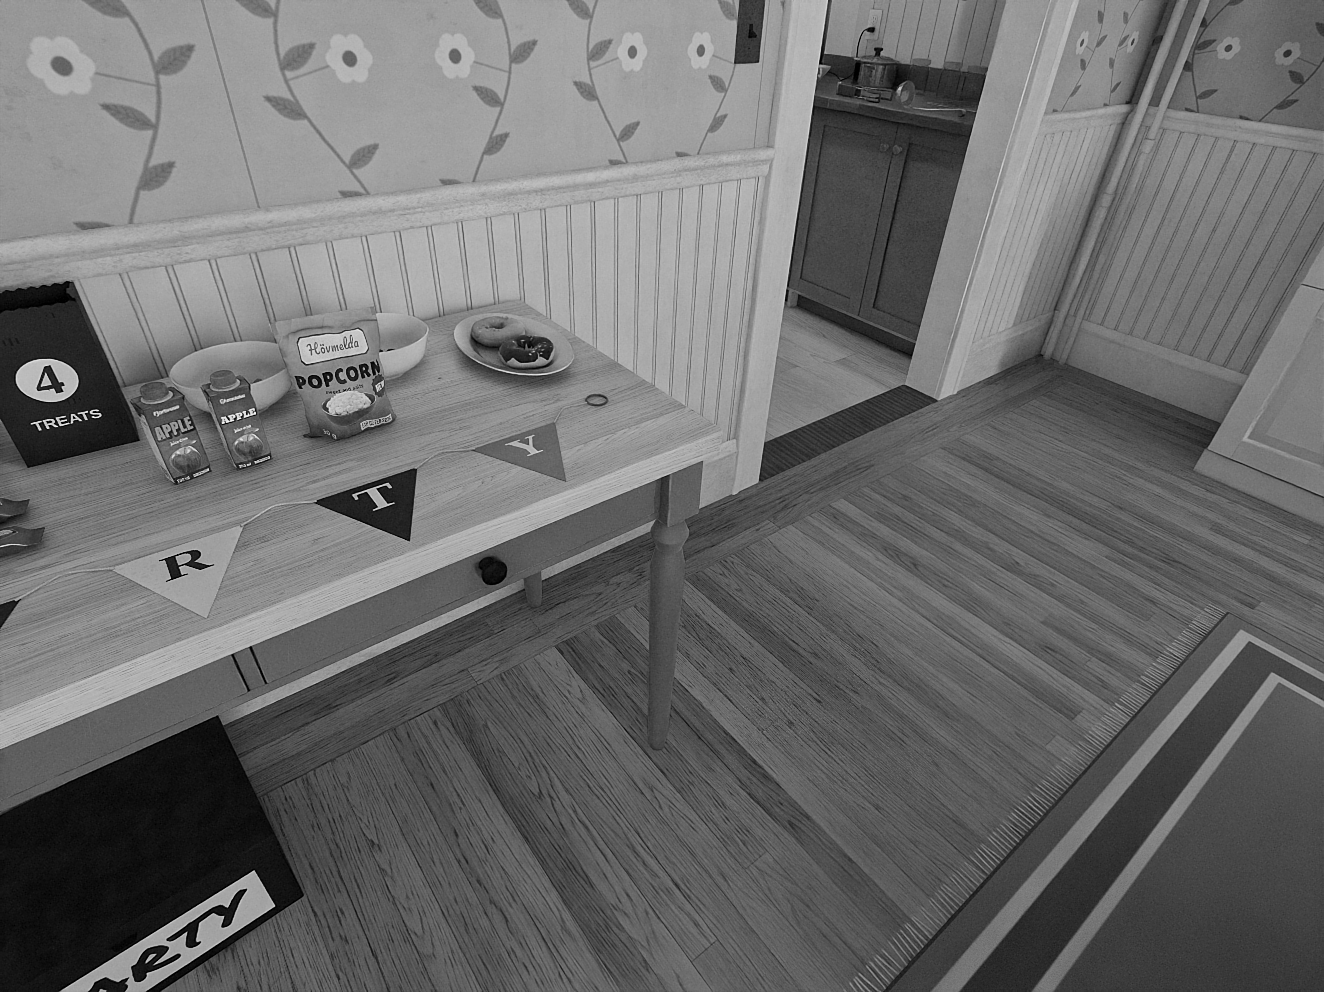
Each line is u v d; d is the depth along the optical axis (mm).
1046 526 2139
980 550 2036
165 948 1060
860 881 1272
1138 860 1316
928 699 1603
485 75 1196
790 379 2858
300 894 1206
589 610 1785
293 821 1319
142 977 1056
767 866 1287
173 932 1056
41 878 1031
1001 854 1322
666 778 1422
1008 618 1820
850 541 2046
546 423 1028
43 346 839
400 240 1239
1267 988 1152
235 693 785
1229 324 2592
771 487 2247
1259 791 1441
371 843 1292
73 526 805
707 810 1370
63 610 703
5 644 666
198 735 1230
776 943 1185
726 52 1460
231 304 1125
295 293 1175
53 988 960
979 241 2422
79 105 912
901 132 2704
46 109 895
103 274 1004
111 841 1078
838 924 1213
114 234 978
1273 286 2458
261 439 904
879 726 1540
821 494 2227
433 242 1277
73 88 901
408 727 1491
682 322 1746
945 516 2160
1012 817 1382
